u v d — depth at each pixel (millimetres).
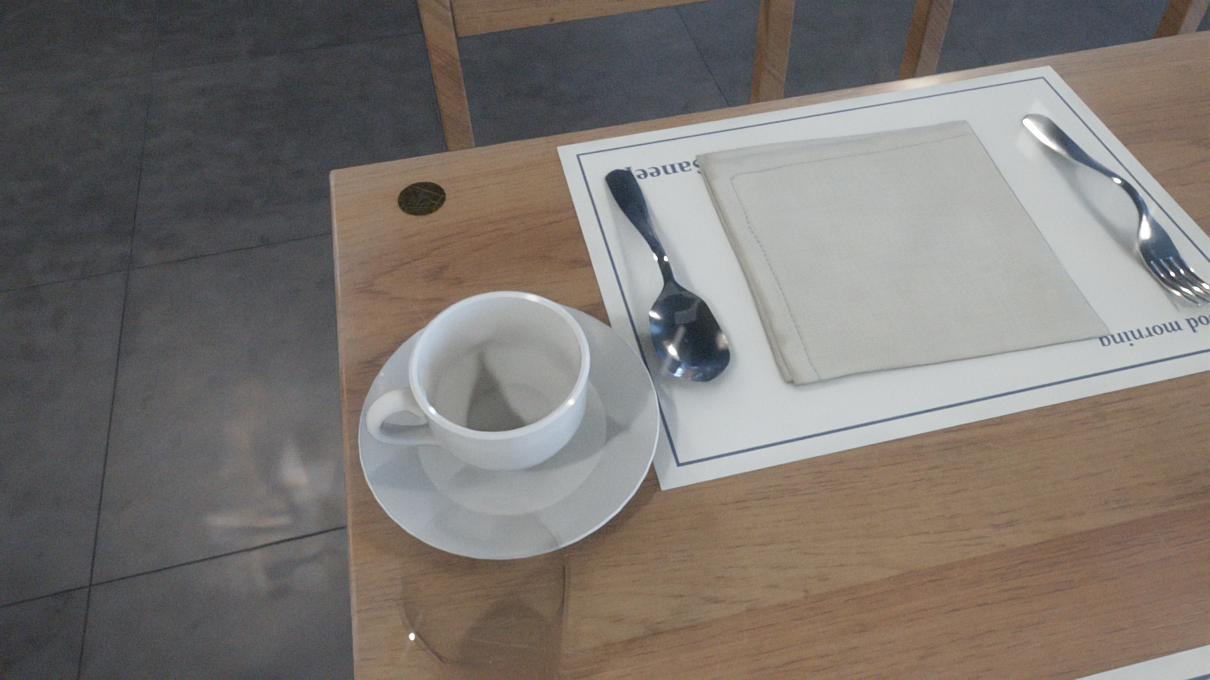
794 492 424
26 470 1270
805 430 445
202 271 1508
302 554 1186
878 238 526
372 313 496
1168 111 600
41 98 1809
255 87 1827
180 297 1472
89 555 1188
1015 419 449
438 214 545
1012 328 481
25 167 1678
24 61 1889
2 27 1969
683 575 399
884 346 474
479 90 1814
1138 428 445
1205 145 578
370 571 401
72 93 1819
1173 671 370
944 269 510
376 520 417
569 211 546
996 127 591
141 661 1100
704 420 449
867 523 414
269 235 1560
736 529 412
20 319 1445
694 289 504
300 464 1271
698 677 371
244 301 1465
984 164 564
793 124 595
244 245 1545
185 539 1201
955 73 629
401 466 423
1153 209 541
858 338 479
